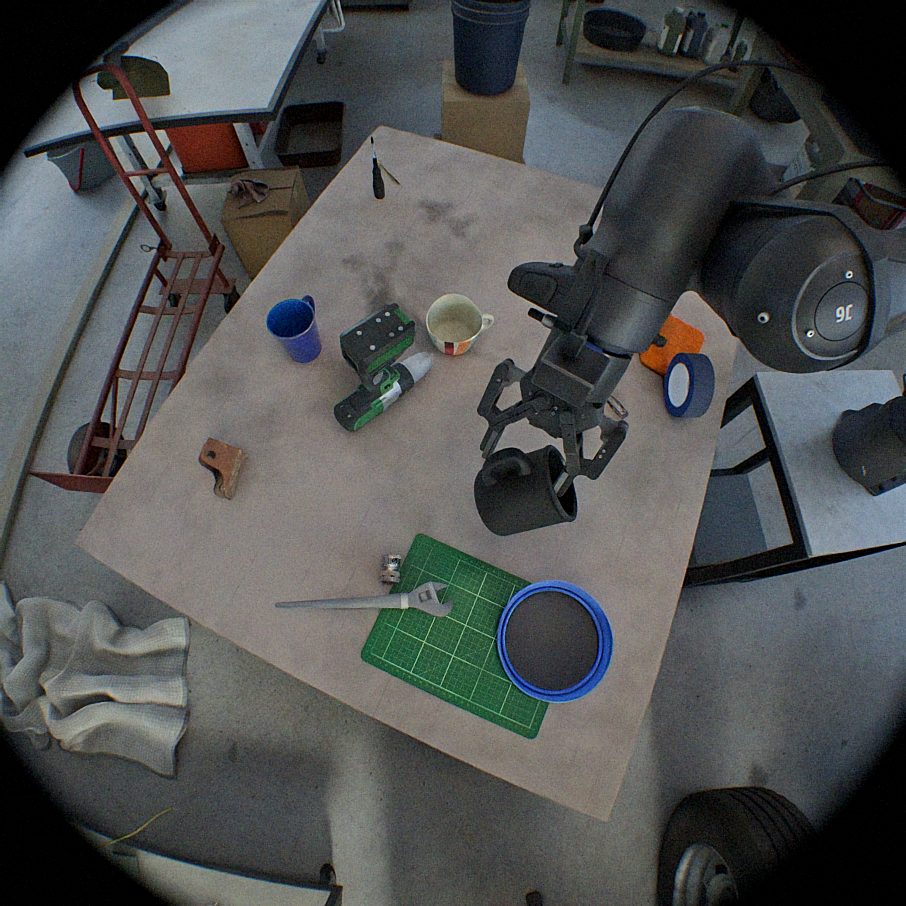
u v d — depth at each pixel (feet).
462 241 3.345
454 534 2.570
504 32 4.223
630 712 2.243
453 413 2.841
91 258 6.738
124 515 2.592
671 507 2.632
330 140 7.650
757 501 5.357
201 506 2.618
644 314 1.115
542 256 3.299
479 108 4.940
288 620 2.400
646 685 2.290
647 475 2.702
